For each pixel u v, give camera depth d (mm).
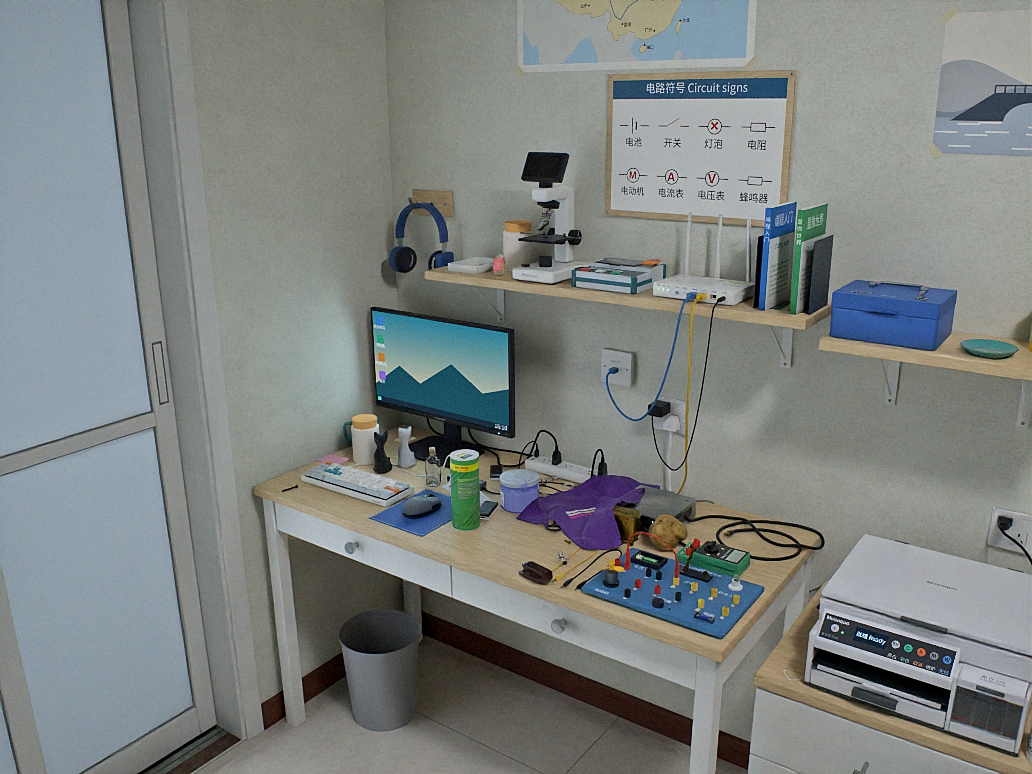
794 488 2100
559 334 2385
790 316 1809
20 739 2009
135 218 2083
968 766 1526
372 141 2509
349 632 2586
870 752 1631
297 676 2512
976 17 1646
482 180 2407
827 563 2097
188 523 2349
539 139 2272
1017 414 1776
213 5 2030
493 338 2328
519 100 2278
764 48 1891
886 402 1920
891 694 1607
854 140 1831
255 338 2292
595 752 2434
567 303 2346
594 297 2057
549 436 2489
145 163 2082
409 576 2094
